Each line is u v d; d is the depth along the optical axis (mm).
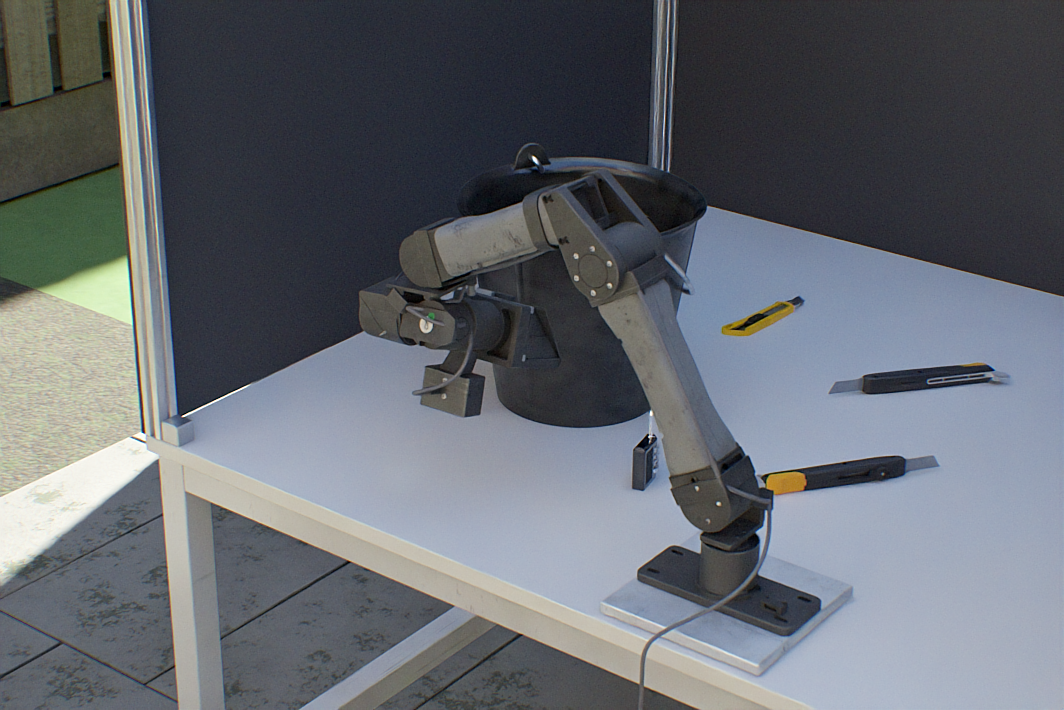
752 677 1922
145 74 2200
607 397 2399
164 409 2365
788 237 3027
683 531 2186
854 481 2287
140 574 3535
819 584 2058
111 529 3682
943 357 2622
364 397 2493
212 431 2401
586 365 2368
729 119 3074
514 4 2767
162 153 2293
